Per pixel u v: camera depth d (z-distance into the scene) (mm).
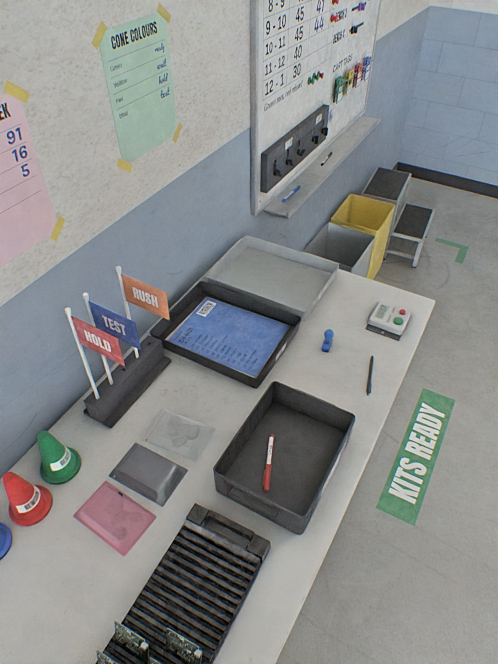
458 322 2603
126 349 1340
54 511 981
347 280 1512
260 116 1508
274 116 1593
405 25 2647
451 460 2003
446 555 1722
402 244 3135
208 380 1229
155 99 1076
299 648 1519
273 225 1967
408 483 1932
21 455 1102
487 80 3101
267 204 1788
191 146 1268
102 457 1072
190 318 1382
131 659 766
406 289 2807
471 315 2642
